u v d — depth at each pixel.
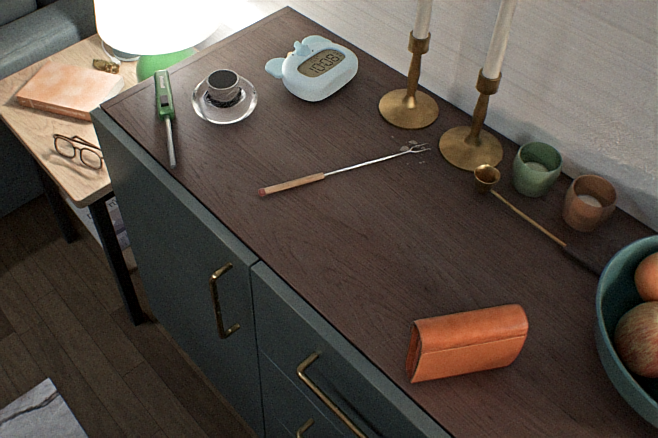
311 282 0.777
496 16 0.840
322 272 0.787
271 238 0.825
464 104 0.968
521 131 0.906
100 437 1.420
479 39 0.882
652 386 0.658
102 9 1.124
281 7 1.210
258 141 0.947
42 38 1.506
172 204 0.913
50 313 1.646
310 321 0.743
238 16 1.346
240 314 0.928
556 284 0.760
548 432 0.639
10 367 1.544
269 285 0.779
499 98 0.908
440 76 0.978
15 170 1.657
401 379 0.688
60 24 1.536
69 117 1.344
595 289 0.752
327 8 1.106
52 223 1.852
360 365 0.702
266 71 1.058
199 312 1.109
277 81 1.040
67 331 1.609
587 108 0.800
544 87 0.836
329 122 0.969
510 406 0.660
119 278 1.456
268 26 1.146
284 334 0.824
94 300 1.669
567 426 0.642
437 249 0.803
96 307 1.655
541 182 0.842
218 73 0.972
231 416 1.445
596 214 0.803
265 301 0.816
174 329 1.351
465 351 0.634
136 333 1.599
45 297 1.680
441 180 0.881
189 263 1.000
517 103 0.886
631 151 0.779
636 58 0.713
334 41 1.108
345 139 0.943
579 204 0.816
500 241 0.807
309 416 0.923
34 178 1.715
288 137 0.950
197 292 1.051
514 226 0.822
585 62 0.769
